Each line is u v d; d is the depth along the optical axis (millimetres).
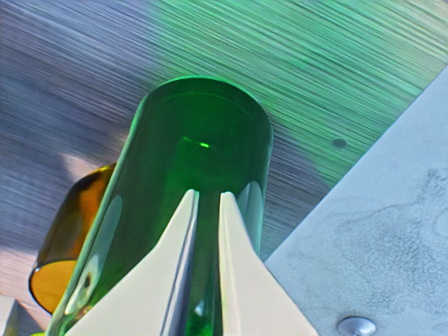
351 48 327
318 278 1557
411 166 1282
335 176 390
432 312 1616
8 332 498
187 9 319
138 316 101
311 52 330
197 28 326
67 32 334
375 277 1537
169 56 339
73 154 394
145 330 98
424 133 1221
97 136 382
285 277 1565
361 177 1313
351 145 371
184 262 119
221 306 121
